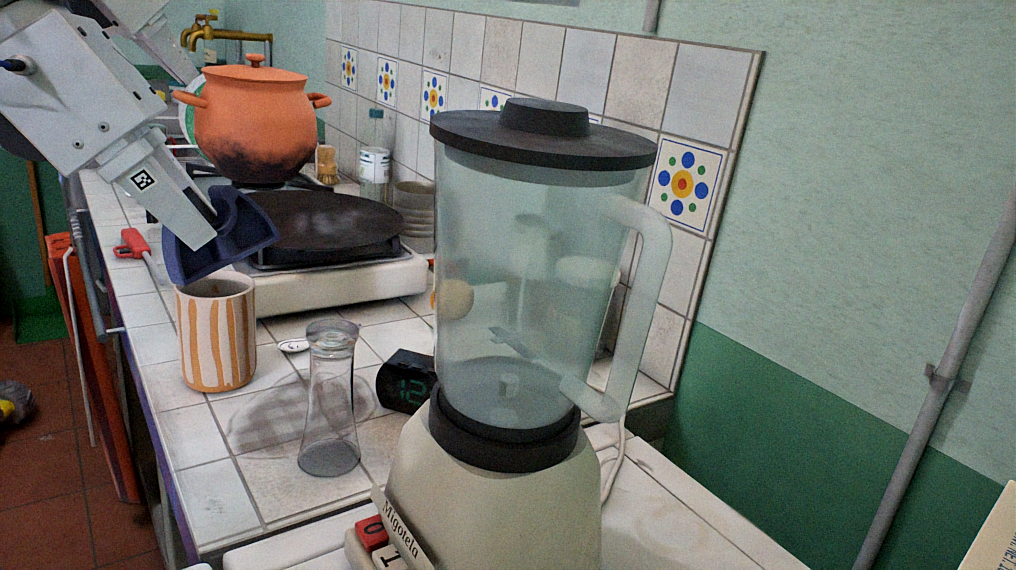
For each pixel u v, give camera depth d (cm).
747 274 76.5
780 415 75.2
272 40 208.5
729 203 77.3
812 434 72.2
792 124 69.7
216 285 77.9
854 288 66.5
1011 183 54.2
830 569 72.4
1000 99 54.1
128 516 165.7
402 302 104.0
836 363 69.1
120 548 156.1
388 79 144.1
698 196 79.7
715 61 75.5
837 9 64.1
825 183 67.5
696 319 83.5
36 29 36.4
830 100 66.0
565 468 46.6
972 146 56.2
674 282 84.5
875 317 65.1
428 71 129.4
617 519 62.5
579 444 48.7
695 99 78.4
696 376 84.5
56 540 155.9
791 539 76.1
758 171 73.7
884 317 64.4
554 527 46.2
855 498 69.0
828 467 71.1
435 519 45.5
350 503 61.9
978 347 57.8
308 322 94.1
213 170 125.5
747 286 76.7
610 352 96.4
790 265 72.0
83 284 137.3
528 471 45.0
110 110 38.8
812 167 68.5
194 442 67.3
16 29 37.8
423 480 46.6
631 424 84.3
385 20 141.6
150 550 156.8
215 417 71.7
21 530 157.5
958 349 57.7
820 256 69.0
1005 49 53.5
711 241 79.1
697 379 84.4
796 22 67.8
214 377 74.0
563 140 37.9
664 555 59.0
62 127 38.3
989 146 55.1
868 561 67.2
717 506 66.0
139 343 83.7
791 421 74.1
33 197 236.6
